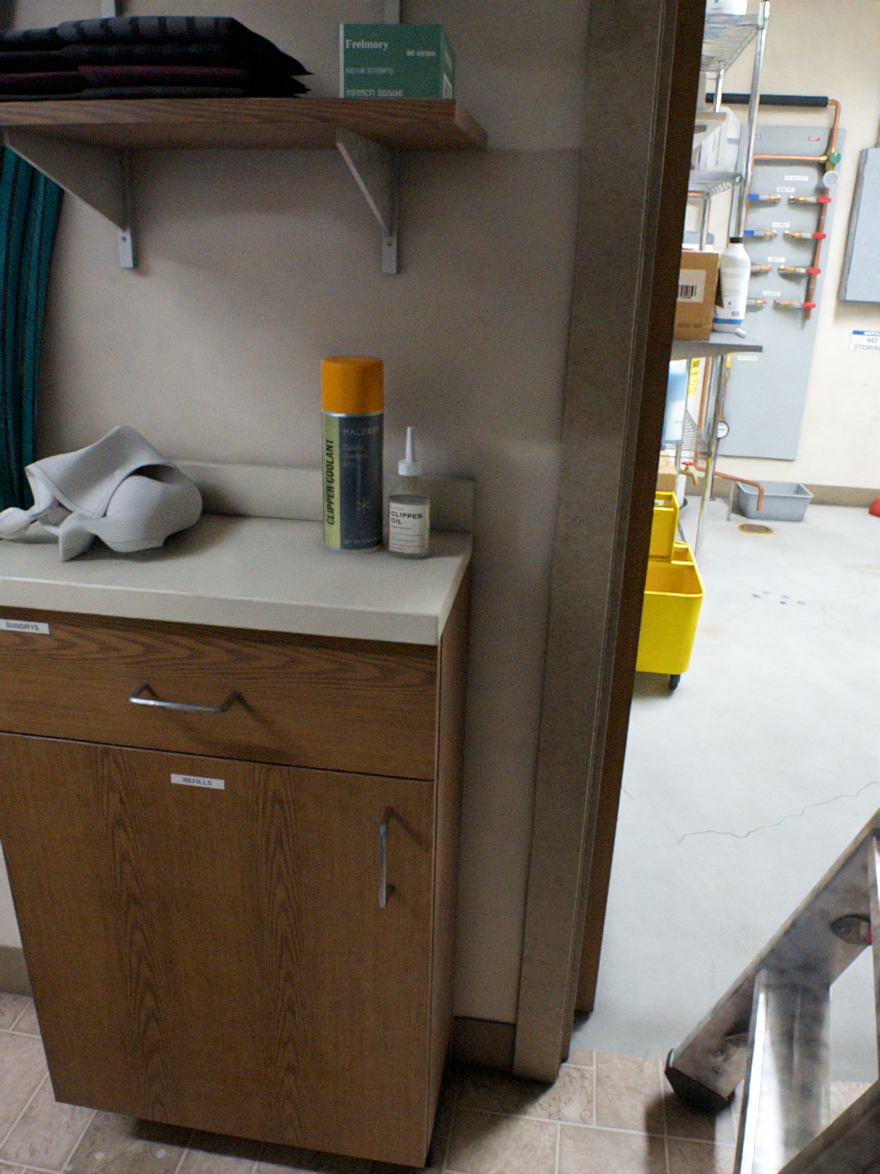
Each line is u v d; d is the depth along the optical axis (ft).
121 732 3.026
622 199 2.929
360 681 2.817
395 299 3.191
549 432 3.276
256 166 3.099
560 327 3.141
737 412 14.143
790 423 14.078
